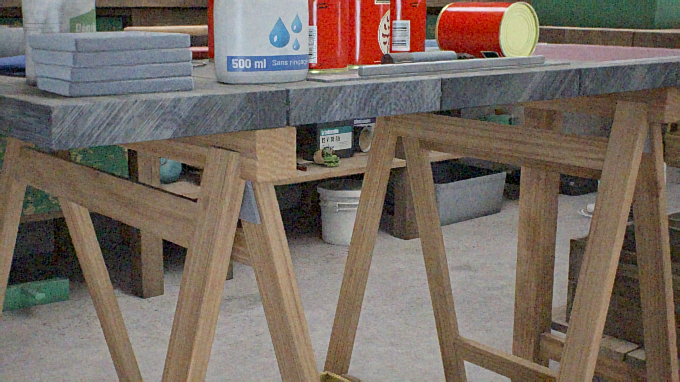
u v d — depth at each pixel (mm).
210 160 868
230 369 2171
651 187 1327
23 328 2429
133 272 2691
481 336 2393
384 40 1053
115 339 1342
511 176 4336
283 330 933
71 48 726
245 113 796
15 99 735
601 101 1324
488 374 2152
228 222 849
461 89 967
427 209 1732
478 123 1481
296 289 915
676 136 4773
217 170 857
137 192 963
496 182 3706
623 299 1915
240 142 842
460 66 1006
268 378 2122
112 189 1004
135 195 965
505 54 1131
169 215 911
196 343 849
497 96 1005
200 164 901
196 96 763
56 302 2636
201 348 853
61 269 2954
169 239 905
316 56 976
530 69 1058
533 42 1170
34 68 786
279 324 935
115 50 748
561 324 2021
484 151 1558
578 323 1297
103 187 1020
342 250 3197
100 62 739
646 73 1185
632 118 1275
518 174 4351
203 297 848
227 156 848
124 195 983
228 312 2563
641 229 1370
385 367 2189
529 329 2014
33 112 710
